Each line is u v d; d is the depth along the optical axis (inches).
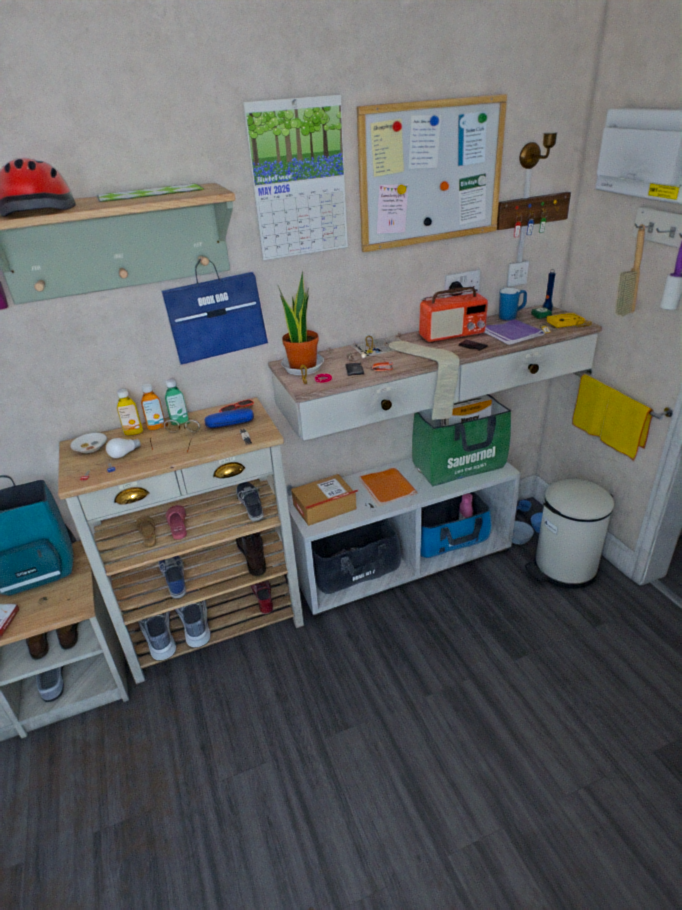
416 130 72.16
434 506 102.05
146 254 67.37
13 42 54.95
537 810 65.94
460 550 99.57
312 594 88.35
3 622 69.11
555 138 75.29
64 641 74.83
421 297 84.36
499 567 98.49
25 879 63.13
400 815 66.35
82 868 63.70
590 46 75.85
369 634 88.22
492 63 72.26
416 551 92.42
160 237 67.06
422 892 59.98
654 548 89.19
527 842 63.28
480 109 73.89
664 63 68.73
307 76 65.41
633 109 71.02
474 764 70.74
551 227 86.87
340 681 81.62
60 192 55.67
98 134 60.81
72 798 70.15
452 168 76.24
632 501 90.74
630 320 82.53
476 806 66.68
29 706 77.55
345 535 97.78
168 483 69.75
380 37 66.26
